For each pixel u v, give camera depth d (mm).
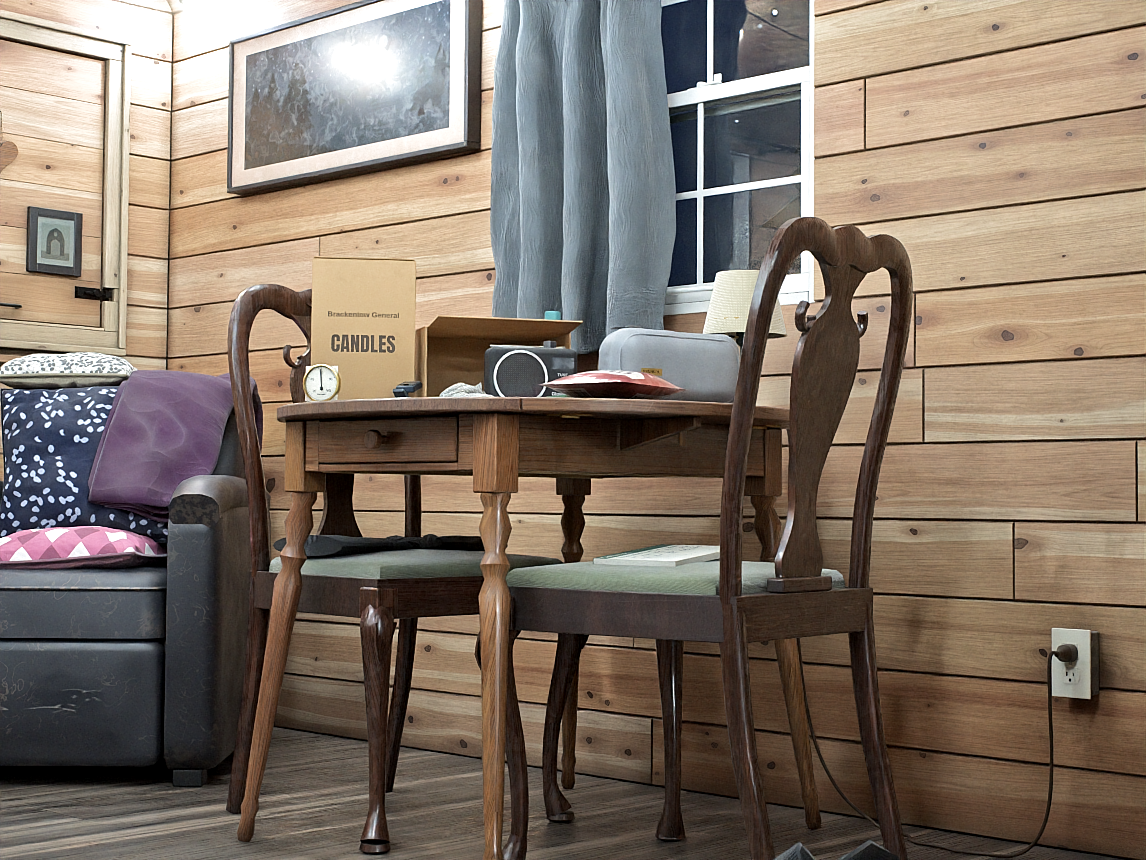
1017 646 3052
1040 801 3011
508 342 3318
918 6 3239
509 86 3894
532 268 3745
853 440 3303
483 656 2630
